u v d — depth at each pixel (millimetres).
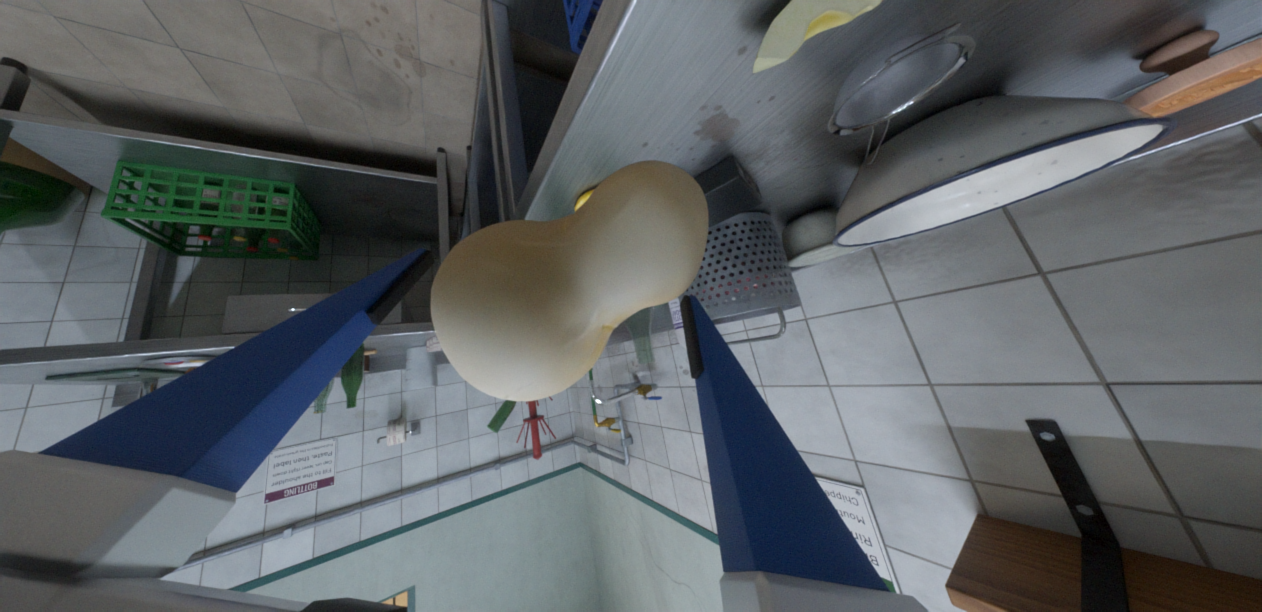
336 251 1455
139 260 1139
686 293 511
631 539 1282
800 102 265
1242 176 290
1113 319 348
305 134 1105
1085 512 362
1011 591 316
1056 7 216
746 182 338
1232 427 297
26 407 936
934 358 475
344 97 996
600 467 1506
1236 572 297
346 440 1273
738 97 248
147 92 885
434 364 1323
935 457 477
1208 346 305
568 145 269
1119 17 233
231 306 810
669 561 1067
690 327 91
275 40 814
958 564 359
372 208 1297
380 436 1331
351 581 1165
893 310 516
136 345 706
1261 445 287
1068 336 373
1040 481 394
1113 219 346
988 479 431
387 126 1129
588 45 215
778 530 52
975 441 441
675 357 1000
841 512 588
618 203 77
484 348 87
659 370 1075
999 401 421
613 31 185
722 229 466
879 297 532
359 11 783
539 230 99
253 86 917
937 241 468
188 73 855
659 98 236
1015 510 412
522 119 974
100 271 1086
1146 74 307
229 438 52
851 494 573
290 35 809
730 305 445
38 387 956
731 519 56
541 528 1539
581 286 90
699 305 99
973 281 438
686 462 969
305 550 1127
